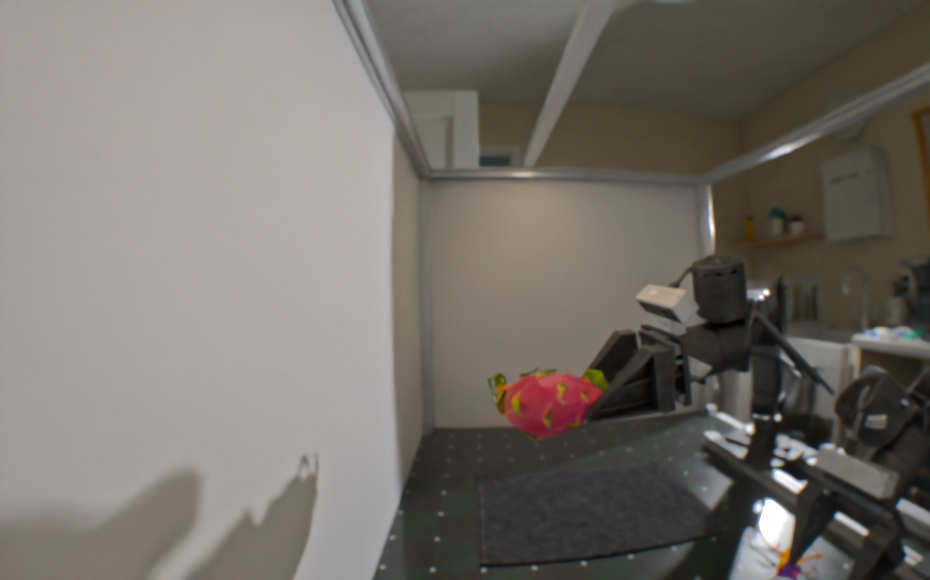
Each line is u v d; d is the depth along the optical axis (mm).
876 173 1222
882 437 242
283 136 270
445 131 1545
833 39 1274
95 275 108
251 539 194
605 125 2439
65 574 68
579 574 439
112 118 110
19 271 74
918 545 275
